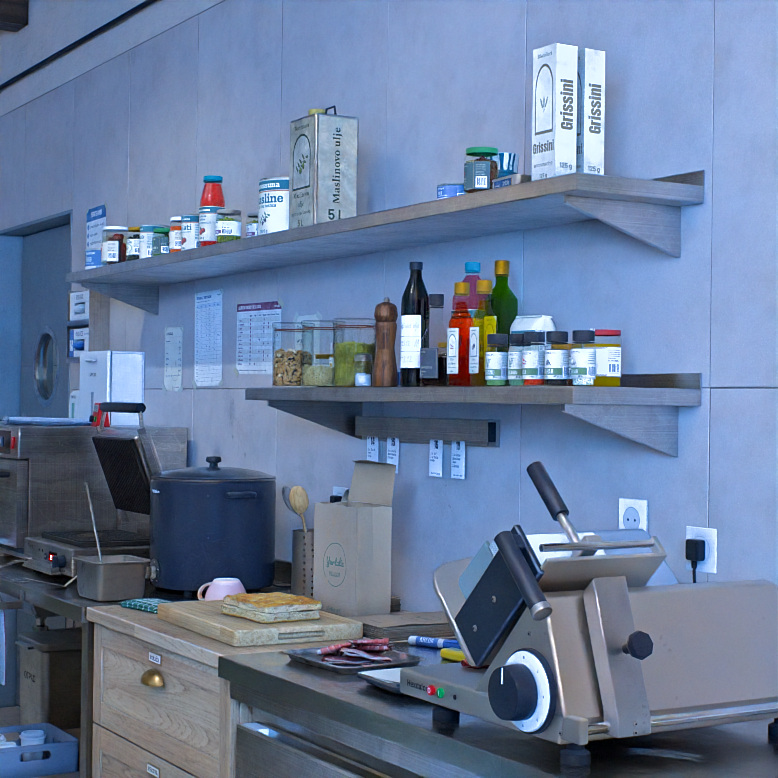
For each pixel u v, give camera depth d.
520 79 3.426
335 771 2.700
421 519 3.755
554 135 2.863
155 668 3.458
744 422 2.807
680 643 2.292
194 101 4.990
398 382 3.455
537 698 2.176
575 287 3.243
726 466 2.845
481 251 3.548
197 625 3.364
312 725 2.785
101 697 3.739
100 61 5.751
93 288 5.102
